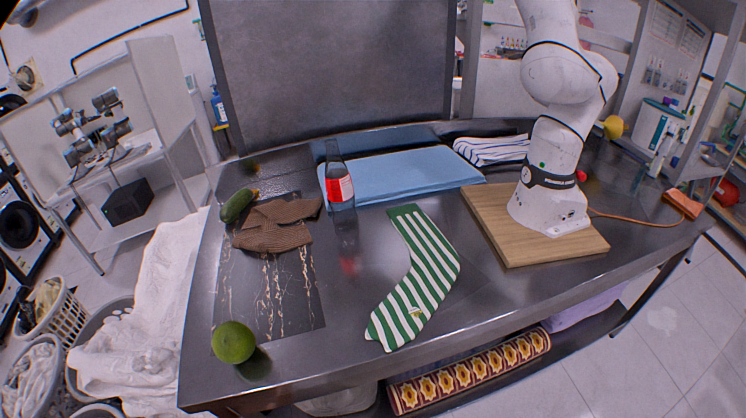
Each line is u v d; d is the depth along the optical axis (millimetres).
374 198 717
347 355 447
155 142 1523
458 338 490
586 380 1212
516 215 638
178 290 722
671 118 866
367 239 631
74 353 403
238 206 691
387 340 460
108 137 1194
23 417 518
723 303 1444
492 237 610
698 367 1158
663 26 745
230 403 409
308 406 885
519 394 1200
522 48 3139
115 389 475
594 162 938
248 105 714
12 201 1330
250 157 774
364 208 709
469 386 998
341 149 863
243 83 663
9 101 1094
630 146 1060
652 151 1015
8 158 1288
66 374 662
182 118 1649
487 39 3074
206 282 553
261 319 491
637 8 2206
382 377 549
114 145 1221
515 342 1059
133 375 447
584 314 1185
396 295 521
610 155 1006
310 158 849
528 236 606
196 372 416
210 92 2559
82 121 1259
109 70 1333
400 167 818
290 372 425
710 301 1468
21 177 1493
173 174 1539
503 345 1057
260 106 731
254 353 446
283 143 840
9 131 777
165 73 1354
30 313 866
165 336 552
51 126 1169
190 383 401
